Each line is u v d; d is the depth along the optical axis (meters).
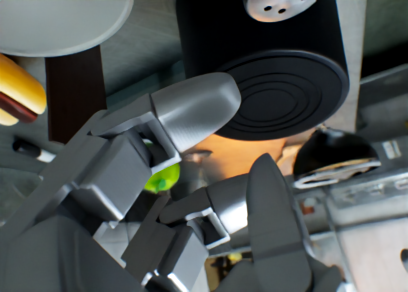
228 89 0.126
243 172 1.066
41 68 0.347
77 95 0.253
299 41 0.200
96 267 0.094
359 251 2.605
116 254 0.864
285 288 0.084
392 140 2.104
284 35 0.202
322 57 0.203
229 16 0.219
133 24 0.309
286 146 0.849
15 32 0.132
